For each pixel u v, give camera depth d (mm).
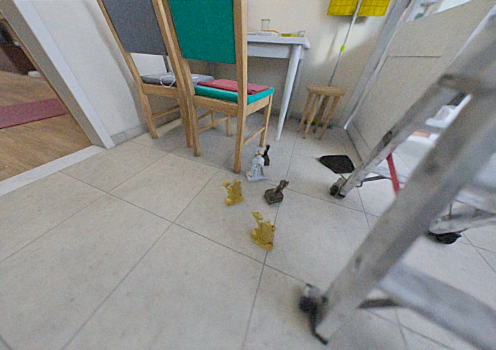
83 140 1208
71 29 816
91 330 419
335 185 847
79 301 464
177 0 586
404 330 455
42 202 734
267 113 1098
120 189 827
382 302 338
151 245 606
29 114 1534
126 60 956
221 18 549
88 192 798
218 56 646
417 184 277
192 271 544
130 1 726
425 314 277
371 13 1167
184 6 587
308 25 1388
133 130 1266
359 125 1429
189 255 585
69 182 846
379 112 1150
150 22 761
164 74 1184
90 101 969
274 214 757
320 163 1145
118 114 1139
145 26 782
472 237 719
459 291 303
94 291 485
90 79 941
